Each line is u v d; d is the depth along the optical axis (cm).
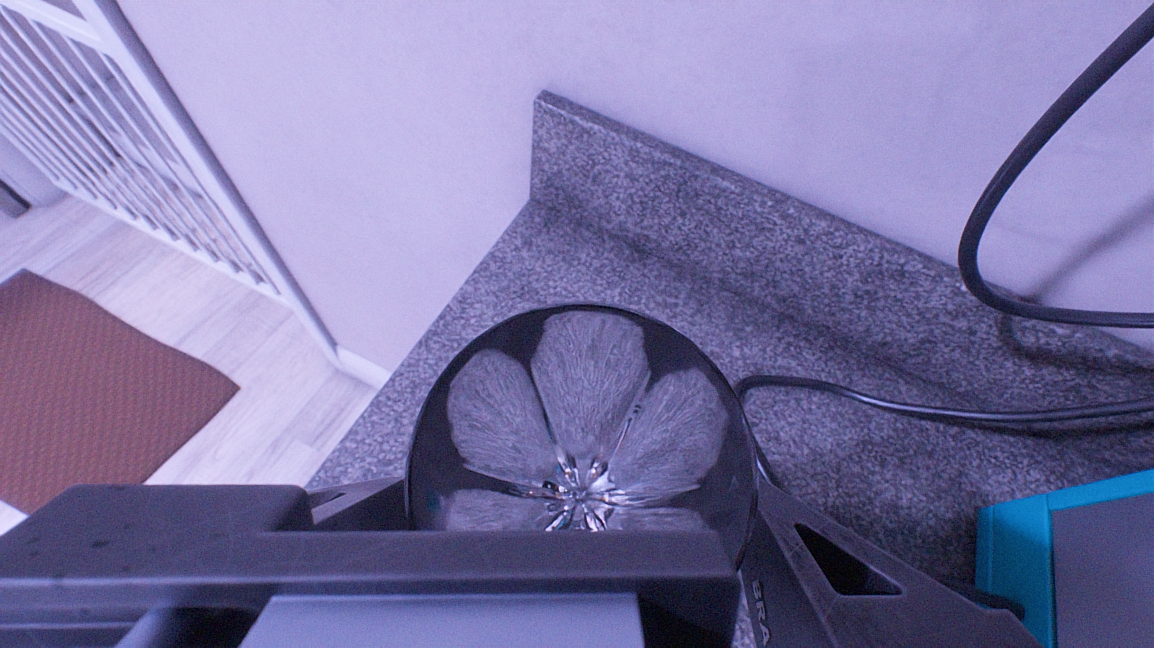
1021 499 31.0
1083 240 28.1
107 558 5.5
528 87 36.7
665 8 28.3
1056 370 33.5
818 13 25.3
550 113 35.6
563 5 30.8
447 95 40.8
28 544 5.7
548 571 5.5
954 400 39.3
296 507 6.6
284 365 126.3
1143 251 27.1
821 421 36.8
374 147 50.7
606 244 42.5
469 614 5.3
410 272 69.3
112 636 5.8
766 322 40.6
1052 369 33.6
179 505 6.4
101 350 121.7
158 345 124.2
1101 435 36.1
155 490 6.6
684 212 37.2
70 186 133.2
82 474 107.9
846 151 30.0
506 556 5.7
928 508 34.5
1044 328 31.5
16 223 136.1
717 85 30.4
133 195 116.3
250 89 52.4
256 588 5.4
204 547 5.7
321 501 9.2
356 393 125.2
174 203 146.1
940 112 26.3
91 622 5.9
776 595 9.5
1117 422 34.6
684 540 6.0
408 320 83.9
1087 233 27.7
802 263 36.0
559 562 5.6
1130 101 22.7
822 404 37.5
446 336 36.1
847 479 34.8
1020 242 29.7
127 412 115.4
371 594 5.4
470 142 43.9
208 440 115.1
